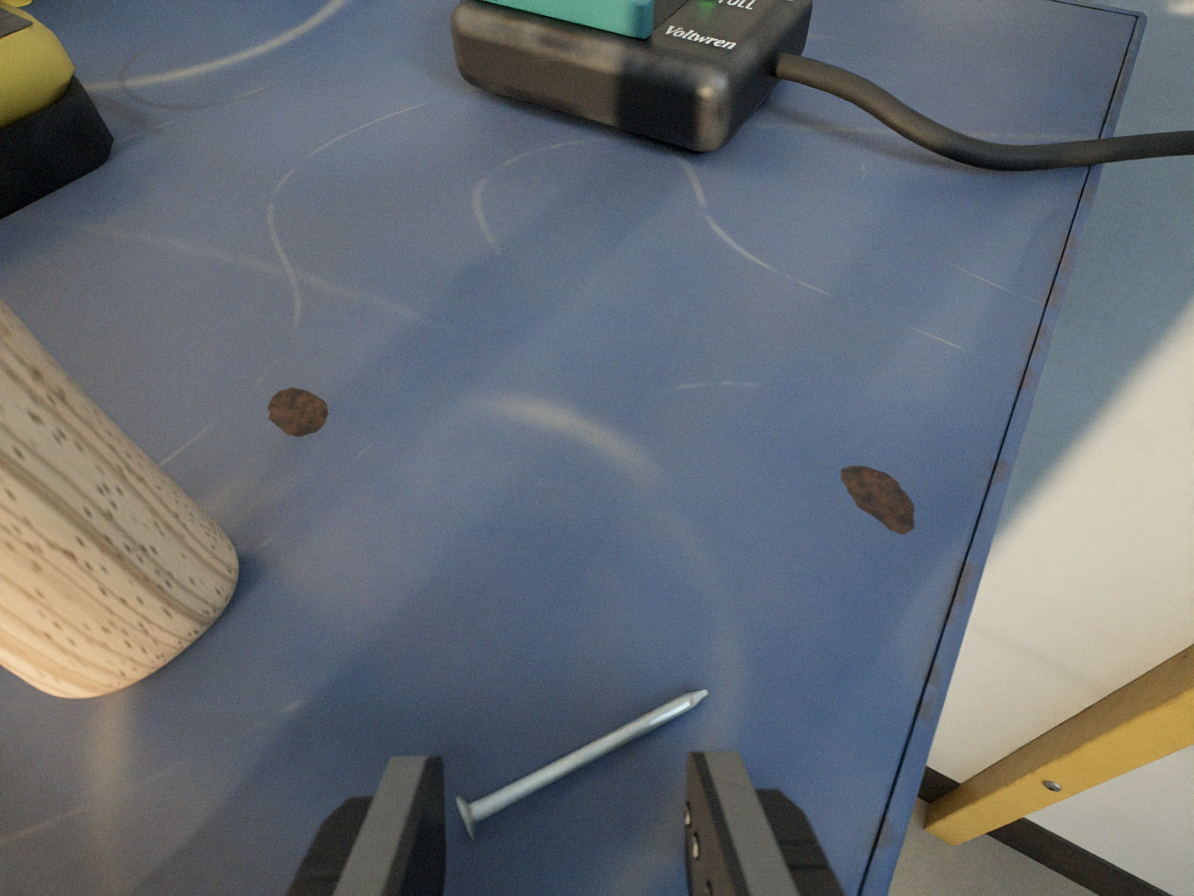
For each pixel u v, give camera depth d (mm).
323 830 91
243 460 159
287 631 135
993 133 230
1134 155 216
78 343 182
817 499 150
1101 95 243
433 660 131
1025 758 717
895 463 155
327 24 287
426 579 141
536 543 145
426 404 168
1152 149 216
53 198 220
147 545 112
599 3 207
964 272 191
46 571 101
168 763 121
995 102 241
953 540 143
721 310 184
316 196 218
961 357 173
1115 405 421
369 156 230
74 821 116
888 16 281
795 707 125
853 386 168
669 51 205
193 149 235
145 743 123
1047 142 227
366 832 85
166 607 120
